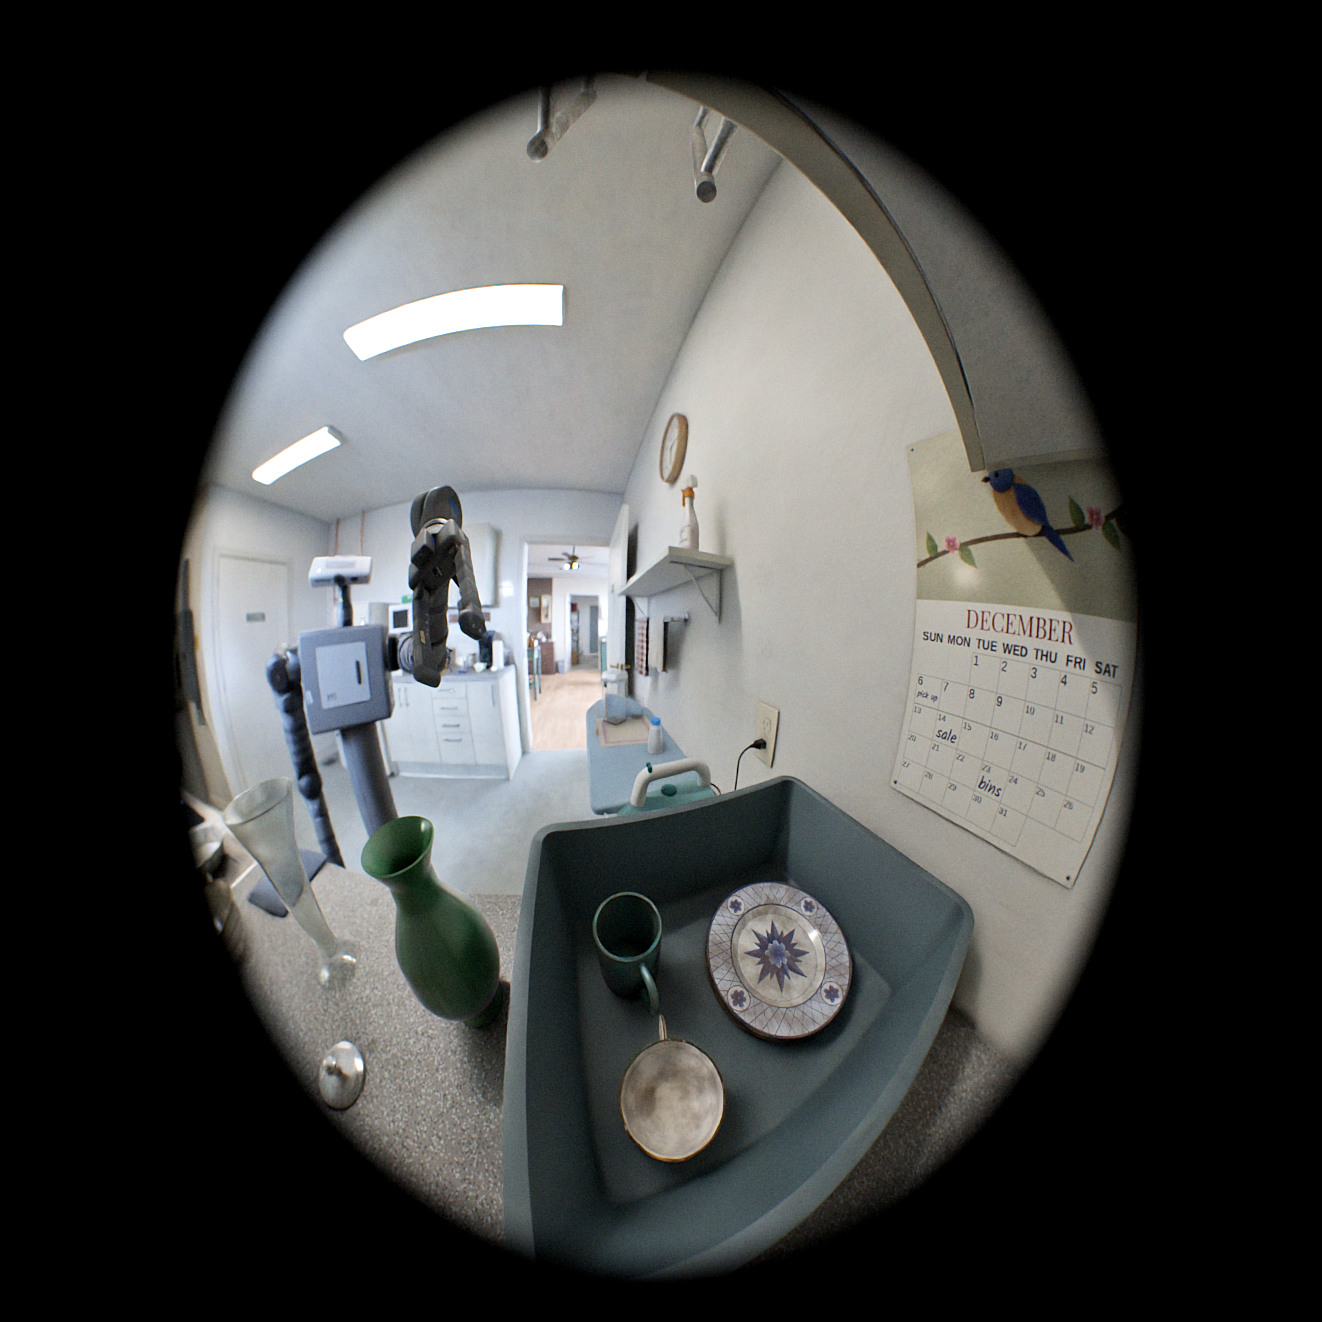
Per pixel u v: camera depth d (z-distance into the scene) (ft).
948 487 0.477
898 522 0.747
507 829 5.041
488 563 6.742
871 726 0.966
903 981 0.408
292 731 0.807
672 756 2.937
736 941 0.828
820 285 0.649
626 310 2.196
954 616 0.548
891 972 0.479
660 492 4.186
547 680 20.630
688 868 1.124
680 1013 0.608
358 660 1.406
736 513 2.040
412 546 0.699
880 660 0.920
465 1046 0.329
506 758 6.791
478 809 5.402
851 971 0.601
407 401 2.360
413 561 0.691
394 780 5.235
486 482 6.390
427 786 5.579
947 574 0.558
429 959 0.325
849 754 1.088
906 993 0.332
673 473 3.271
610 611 8.137
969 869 0.395
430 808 4.831
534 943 0.493
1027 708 0.266
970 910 0.293
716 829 1.164
